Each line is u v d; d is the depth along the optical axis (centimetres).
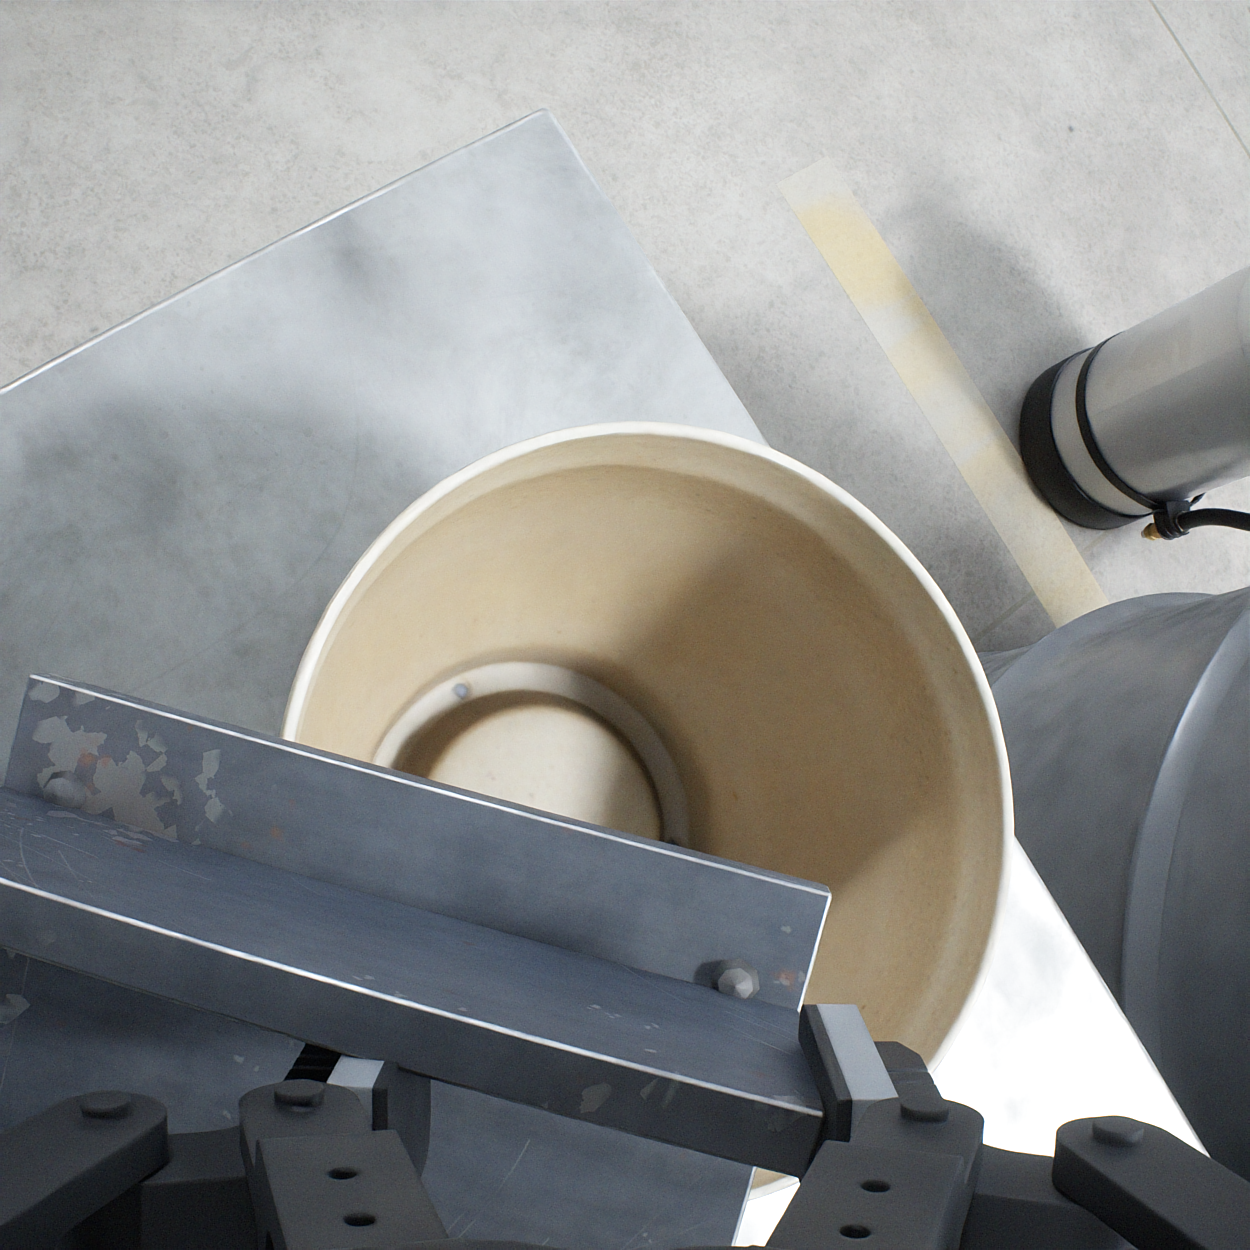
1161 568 165.9
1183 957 87.3
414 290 43.5
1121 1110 47.3
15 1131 14.2
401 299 43.3
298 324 42.1
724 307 151.6
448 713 41.1
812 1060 18.4
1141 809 95.1
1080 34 175.9
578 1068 16.9
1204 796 90.2
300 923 19.2
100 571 39.0
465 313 43.9
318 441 41.7
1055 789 105.2
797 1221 11.9
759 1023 20.3
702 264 151.6
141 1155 14.4
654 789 42.5
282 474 41.2
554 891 22.0
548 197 45.5
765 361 152.2
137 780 22.3
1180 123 179.3
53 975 22.3
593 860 22.0
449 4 146.6
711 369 46.4
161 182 133.4
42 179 129.5
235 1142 15.5
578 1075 16.9
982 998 46.1
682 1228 21.8
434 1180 22.0
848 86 162.0
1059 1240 14.5
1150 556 165.7
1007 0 172.7
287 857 22.2
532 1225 21.9
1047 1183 14.9
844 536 35.5
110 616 38.9
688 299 150.3
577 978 20.3
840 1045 17.9
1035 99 171.3
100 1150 13.9
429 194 44.1
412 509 31.0
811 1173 12.8
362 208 43.3
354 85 141.6
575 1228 21.9
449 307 43.7
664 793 42.9
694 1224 21.8
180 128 134.8
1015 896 47.1
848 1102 16.2
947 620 35.0
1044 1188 14.8
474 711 40.8
